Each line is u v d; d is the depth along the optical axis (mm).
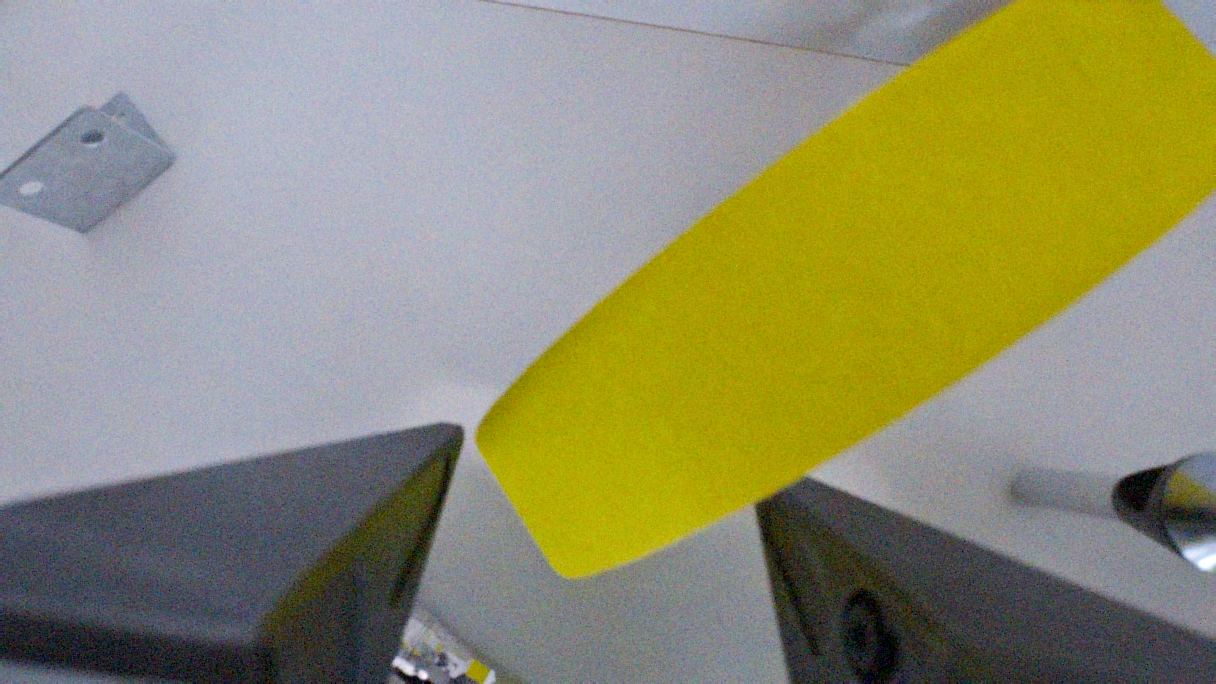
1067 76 54
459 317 178
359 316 180
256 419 177
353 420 175
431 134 187
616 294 61
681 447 60
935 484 163
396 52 192
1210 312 166
